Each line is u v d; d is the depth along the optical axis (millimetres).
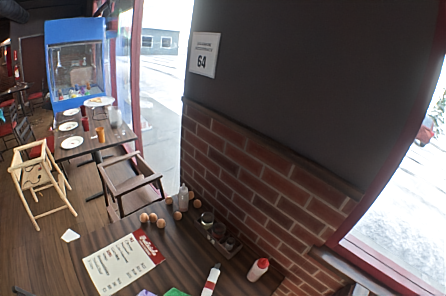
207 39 714
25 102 3520
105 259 612
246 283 658
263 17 517
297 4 426
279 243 729
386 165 401
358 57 370
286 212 661
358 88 396
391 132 361
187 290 595
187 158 1075
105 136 1453
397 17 259
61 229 1239
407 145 347
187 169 1113
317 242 588
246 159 738
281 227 698
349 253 530
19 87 2508
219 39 670
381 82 348
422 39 234
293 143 585
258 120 661
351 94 414
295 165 585
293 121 563
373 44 330
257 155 691
